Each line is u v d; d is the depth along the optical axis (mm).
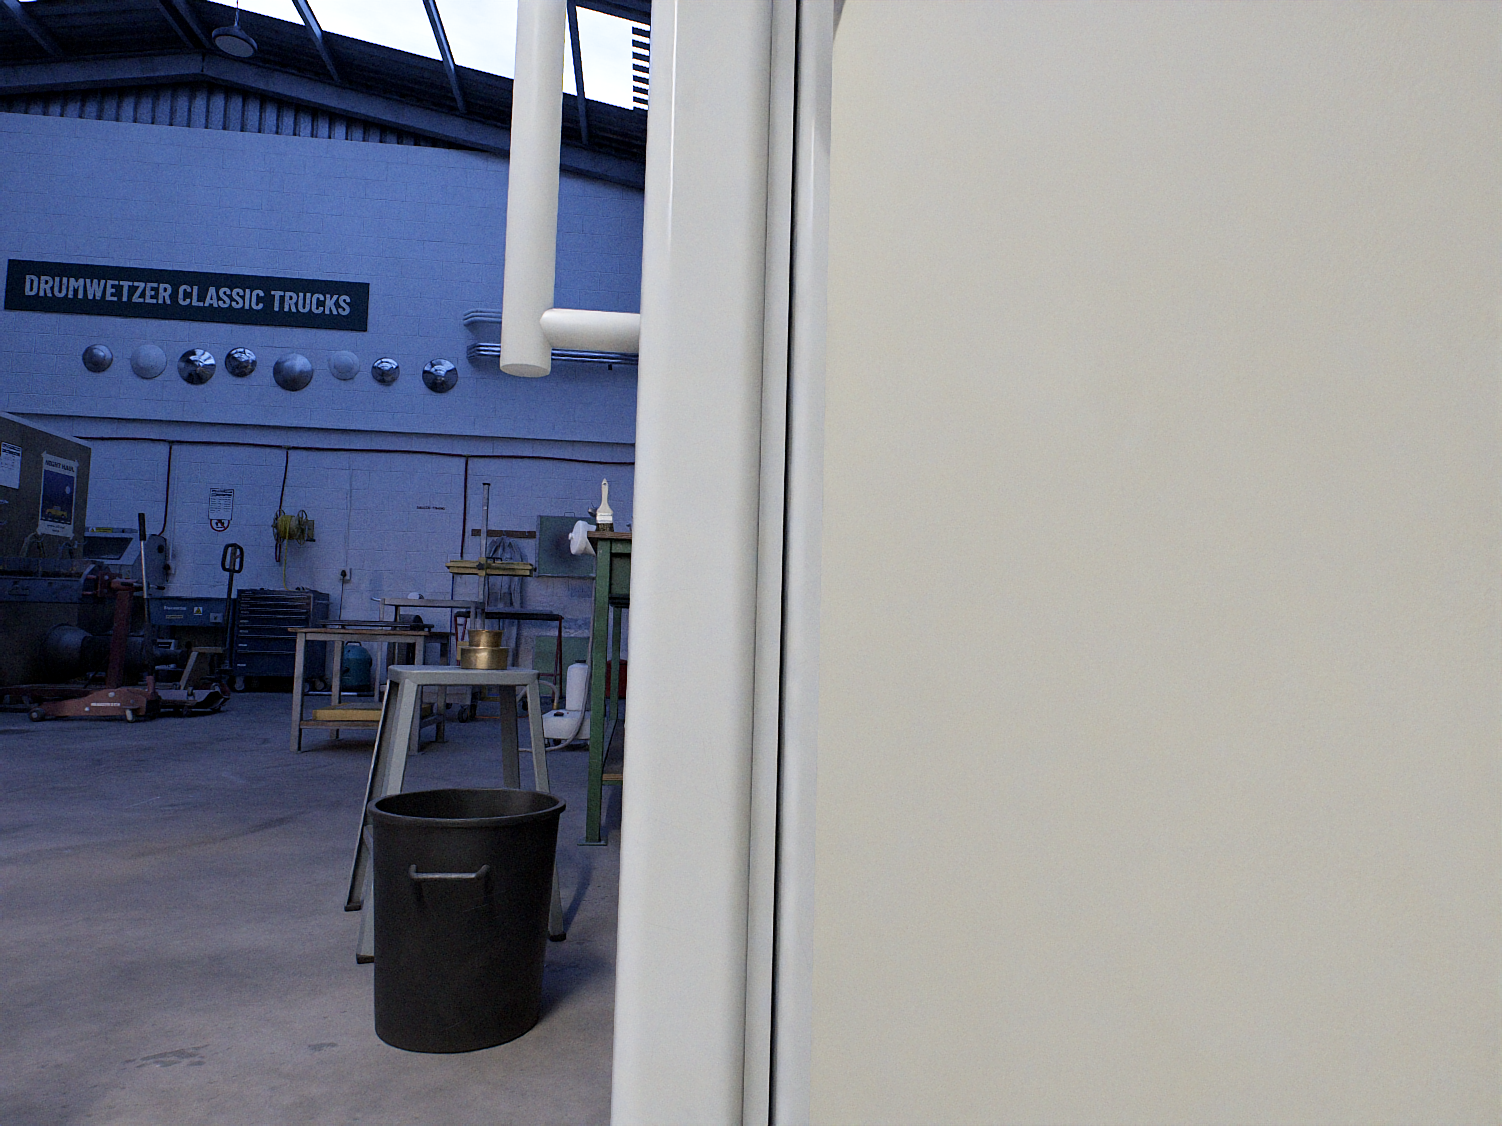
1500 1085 68
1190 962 105
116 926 1850
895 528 235
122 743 4715
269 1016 1440
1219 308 104
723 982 365
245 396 9367
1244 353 100
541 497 9618
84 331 9242
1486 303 71
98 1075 1236
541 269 413
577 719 4919
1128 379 123
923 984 200
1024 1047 148
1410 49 79
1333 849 84
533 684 1899
